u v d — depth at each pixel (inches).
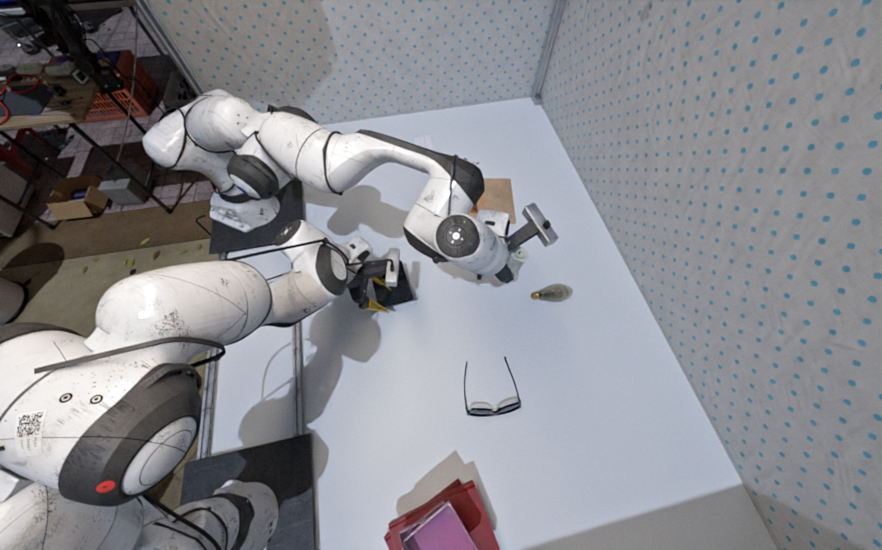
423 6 44.52
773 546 31.07
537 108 58.87
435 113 57.80
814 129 22.73
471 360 38.46
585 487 32.95
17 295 70.86
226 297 15.84
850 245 22.03
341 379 37.24
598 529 31.43
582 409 36.24
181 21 40.33
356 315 40.71
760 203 26.94
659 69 33.90
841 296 22.98
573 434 35.10
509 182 50.81
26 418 10.85
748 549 30.93
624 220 43.37
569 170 52.25
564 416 35.89
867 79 19.88
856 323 22.47
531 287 42.85
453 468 33.50
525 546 30.75
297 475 32.11
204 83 46.69
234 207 42.15
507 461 33.86
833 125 21.74
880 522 23.20
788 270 25.87
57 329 13.63
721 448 34.74
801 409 26.81
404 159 24.32
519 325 40.49
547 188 50.49
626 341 39.81
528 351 39.05
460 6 45.47
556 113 54.80
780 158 25.00
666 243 37.23
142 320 13.10
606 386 37.39
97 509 13.56
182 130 32.45
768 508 31.19
